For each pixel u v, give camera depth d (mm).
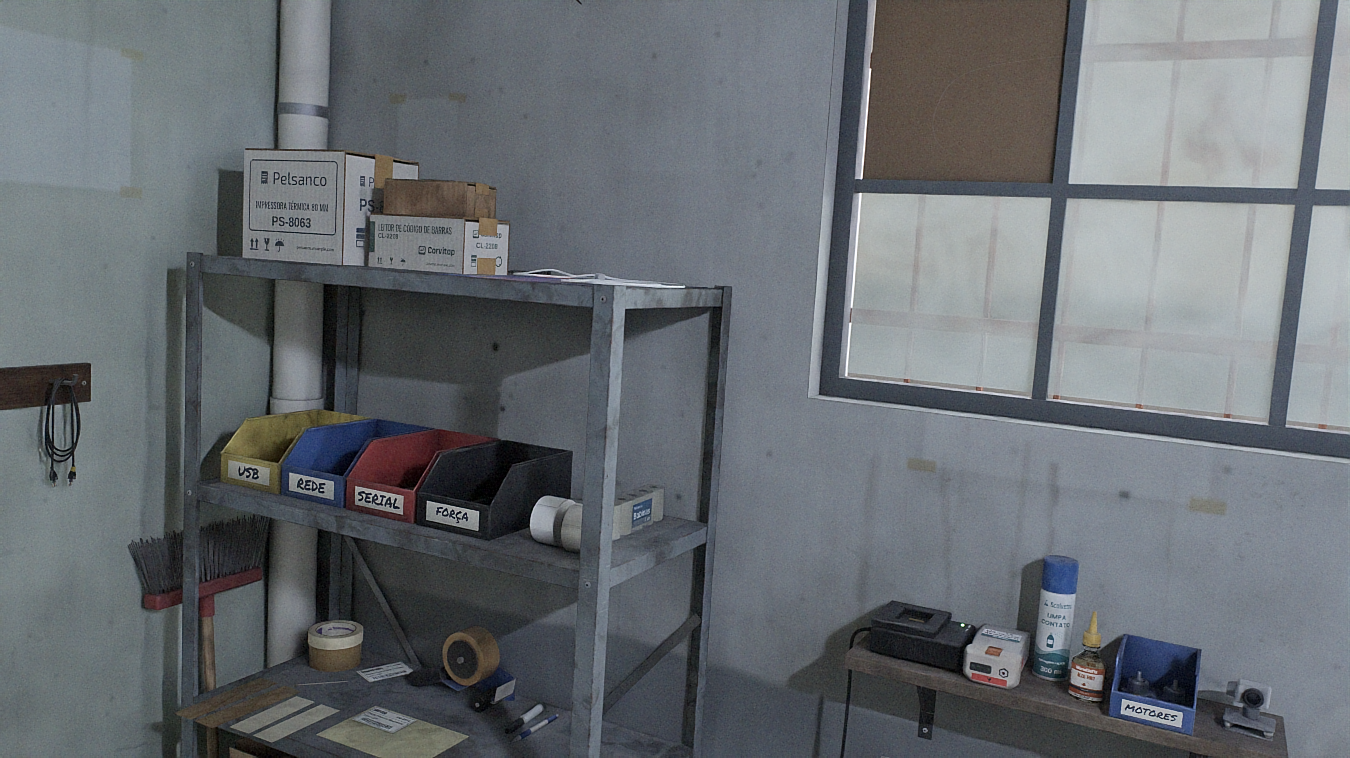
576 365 2023
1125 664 1592
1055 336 1753
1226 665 1536
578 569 1571
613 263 1970
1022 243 3068
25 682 1881
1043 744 1664
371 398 2272
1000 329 1794
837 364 1836
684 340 1912
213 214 2124
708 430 1889
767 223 1822
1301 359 1592
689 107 1876
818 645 1830
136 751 2097
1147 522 1573
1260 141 1603
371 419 2085
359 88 2229
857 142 1796
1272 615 1504
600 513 1535
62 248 1859
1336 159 2698
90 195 1894
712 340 1874
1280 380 1532
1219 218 2829
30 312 1821
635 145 1932
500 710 2041
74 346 1897
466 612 2189
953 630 1645
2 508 1813
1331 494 1461
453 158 2126
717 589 1914
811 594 1830
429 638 2241
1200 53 1627
